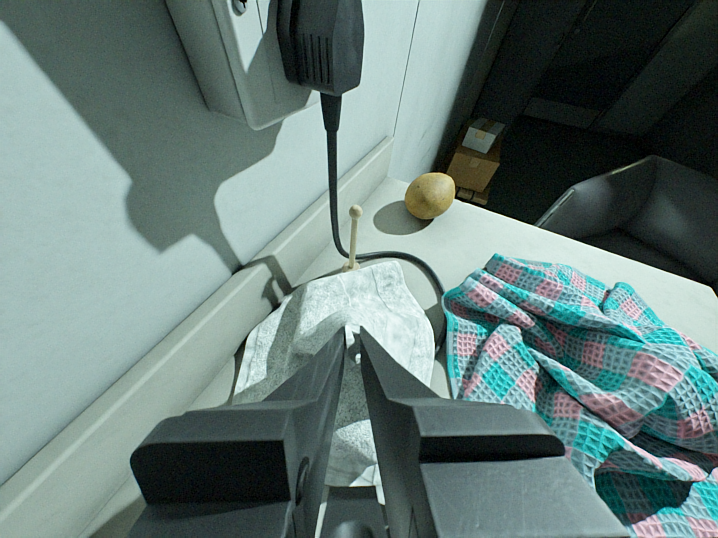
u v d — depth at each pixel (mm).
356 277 233
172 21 92
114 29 80
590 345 211
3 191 74
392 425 60
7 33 64
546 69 2962
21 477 105
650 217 960
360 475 161
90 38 76
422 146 704
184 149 116
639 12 2396
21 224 80
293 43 98
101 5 76
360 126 278
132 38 85
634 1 2367
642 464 147
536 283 255
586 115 3083
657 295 292
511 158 2480
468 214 369
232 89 100
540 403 198
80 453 117
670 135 2591
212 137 126
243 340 213
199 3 81
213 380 196
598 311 227
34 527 112
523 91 2241
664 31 2403
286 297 251
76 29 73
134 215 108
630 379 169
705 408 152
